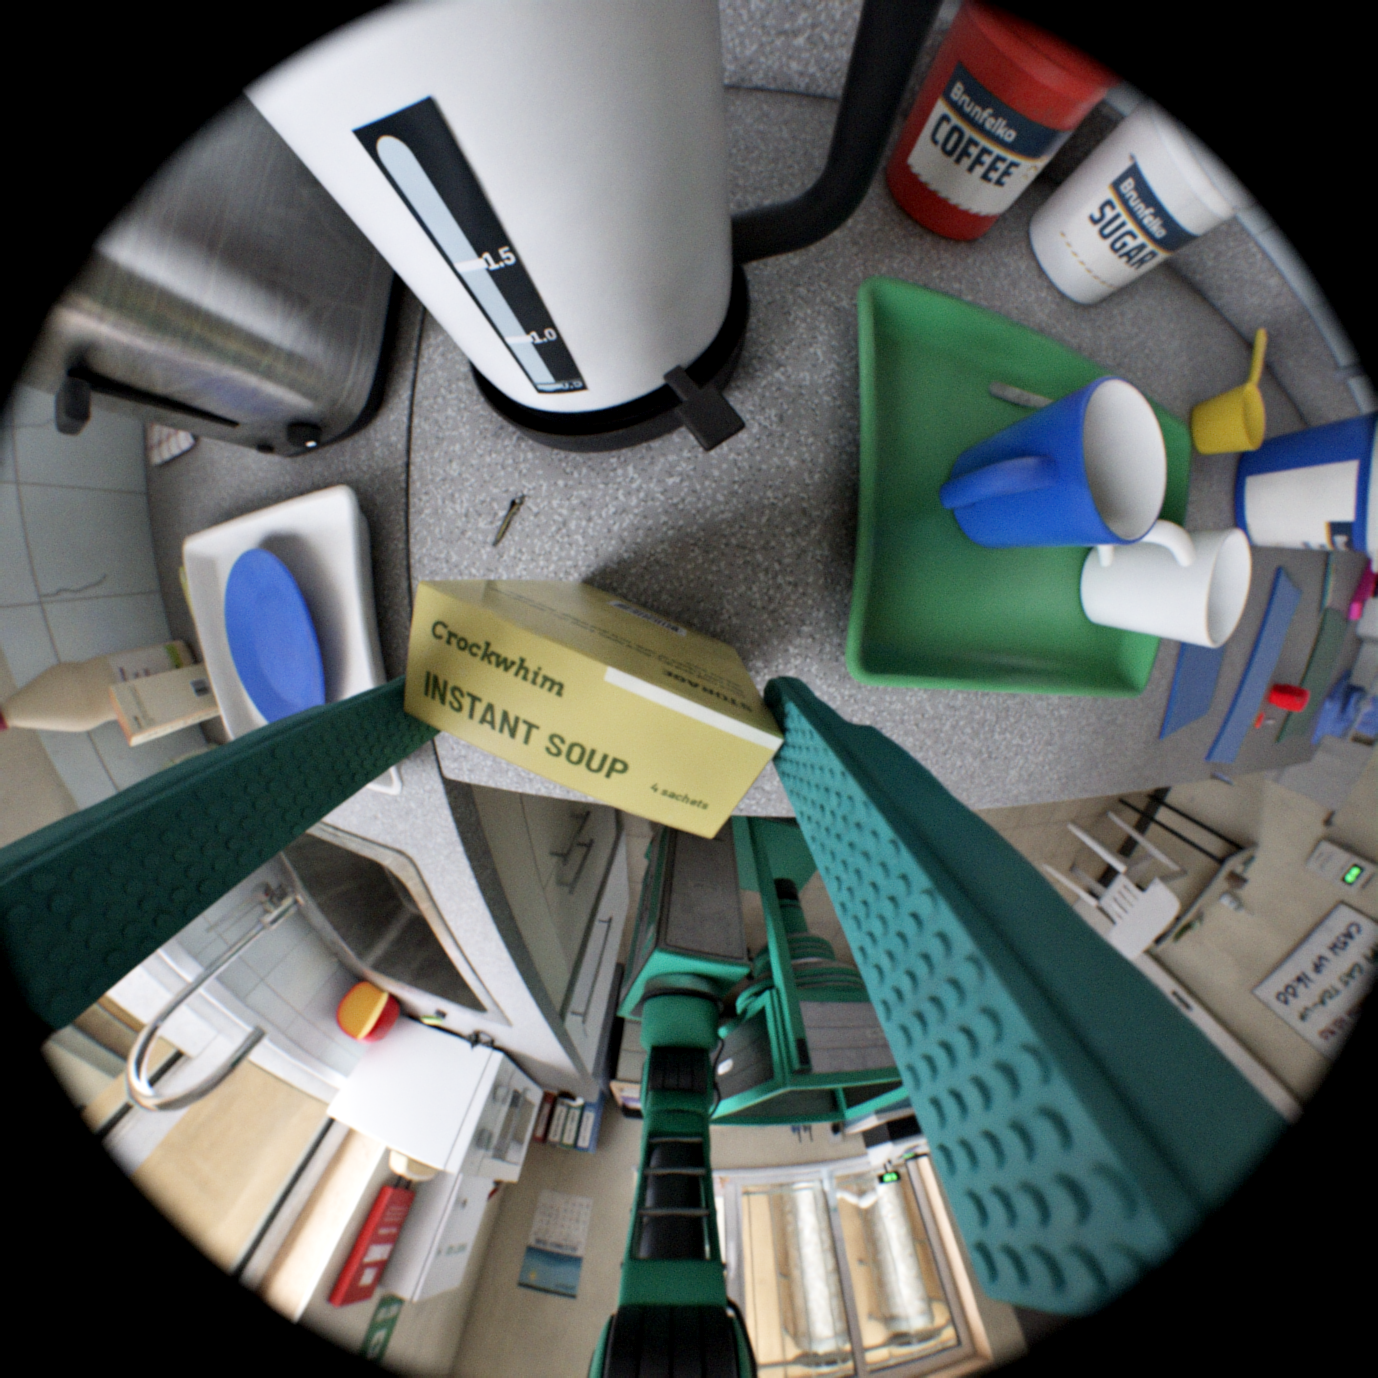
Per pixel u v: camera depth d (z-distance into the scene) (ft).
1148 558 0.389
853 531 0.599
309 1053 0.977
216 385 0.210
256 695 0.696
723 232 0.240
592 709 0.266
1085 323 0.360
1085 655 0.635
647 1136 0.763
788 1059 1.149
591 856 2.858
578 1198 2.466
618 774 0.287
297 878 1.157
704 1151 0.694
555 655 0.253
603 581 0.648
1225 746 0.705
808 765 0.221
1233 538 0.250
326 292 0.263
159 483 0.492
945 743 0.738
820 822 0.192
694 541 0.620
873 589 0.624
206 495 0.535
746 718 0.272
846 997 1.546
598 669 0.255
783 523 0.602
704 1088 1.131
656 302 0.277
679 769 0.283
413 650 0.255
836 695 0.707
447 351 0.478
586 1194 2.548
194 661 0.738
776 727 0.285
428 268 0.165
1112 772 0.766
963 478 0.387
